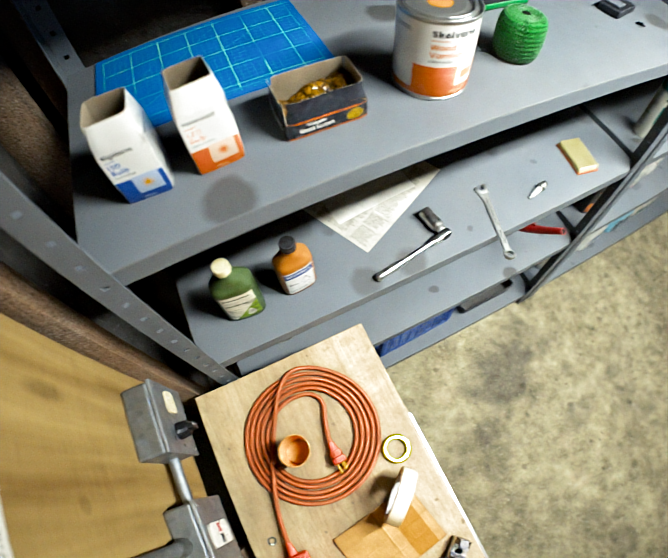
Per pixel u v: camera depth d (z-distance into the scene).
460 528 0.689
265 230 0.902
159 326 0.545
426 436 1.558
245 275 0.701
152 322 0.528
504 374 1.650
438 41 0.424
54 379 0.376
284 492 0.731
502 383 1.633
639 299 1.757
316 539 0.696
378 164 0.468
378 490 0.733
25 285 0.422
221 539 0.477
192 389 0.915
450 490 0.743
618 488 1.389
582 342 1.686
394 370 1.689
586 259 1.760
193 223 0.434
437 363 1.691
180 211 0.443
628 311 1.734
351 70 0.475
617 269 1.837
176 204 0.448
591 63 0.541
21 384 0.319
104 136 0.361
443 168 0.957
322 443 0.779
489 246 1.307
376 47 0.564
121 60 0.595
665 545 1.249
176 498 0.521
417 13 0.412
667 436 1.456
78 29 0.634
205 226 0.431
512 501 1.416
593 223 1.223
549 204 0.897
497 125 0.504
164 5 0.680
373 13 0.612
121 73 0.576
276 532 0.704
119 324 0.869
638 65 0.542
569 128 1.010
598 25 0.596
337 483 0.743
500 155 0.970
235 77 0.543
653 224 1.945
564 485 1.422
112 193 0.463
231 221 0.437
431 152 0.494
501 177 0.938
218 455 0.776
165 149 0.469
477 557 0.661
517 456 1.494
